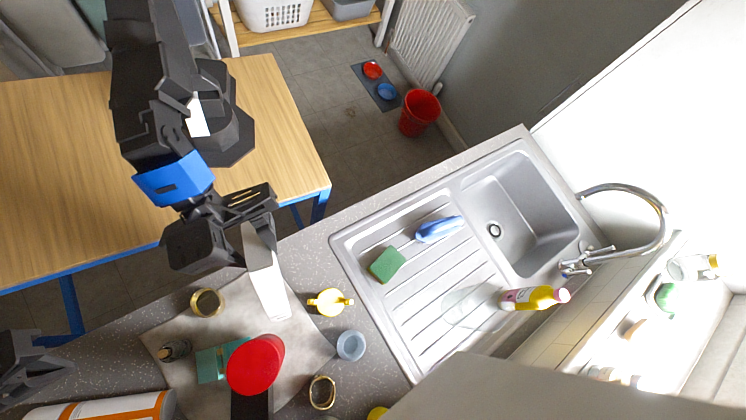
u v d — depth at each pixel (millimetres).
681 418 91
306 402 637
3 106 621
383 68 2271
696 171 794
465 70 1829
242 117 761
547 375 146
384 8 2057
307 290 713
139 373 573
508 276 892
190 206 320
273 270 417
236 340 605
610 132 919
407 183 900
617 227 1028
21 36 1330
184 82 310
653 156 857
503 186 1241
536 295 720
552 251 1032
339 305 596
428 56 1916
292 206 1563
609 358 646
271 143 770
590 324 738
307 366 659
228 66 809
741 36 638
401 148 2068
